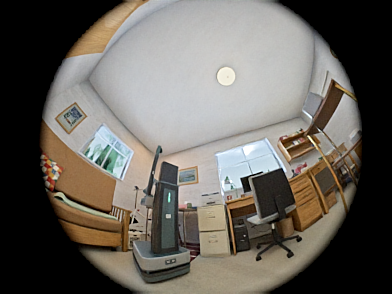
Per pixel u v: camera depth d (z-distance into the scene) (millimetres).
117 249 367
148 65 1054
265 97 1624
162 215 584
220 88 1519
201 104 1758
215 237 755
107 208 728
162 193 710
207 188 1805
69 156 435
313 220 364
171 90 1477
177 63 1125
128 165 1755
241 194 1431
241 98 1676
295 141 1525
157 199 653
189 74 1294
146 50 849
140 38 658
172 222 598
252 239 844
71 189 334
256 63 1103
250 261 355
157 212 576
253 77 1319
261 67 1145
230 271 291
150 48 841
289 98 1558
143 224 1137
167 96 1555
